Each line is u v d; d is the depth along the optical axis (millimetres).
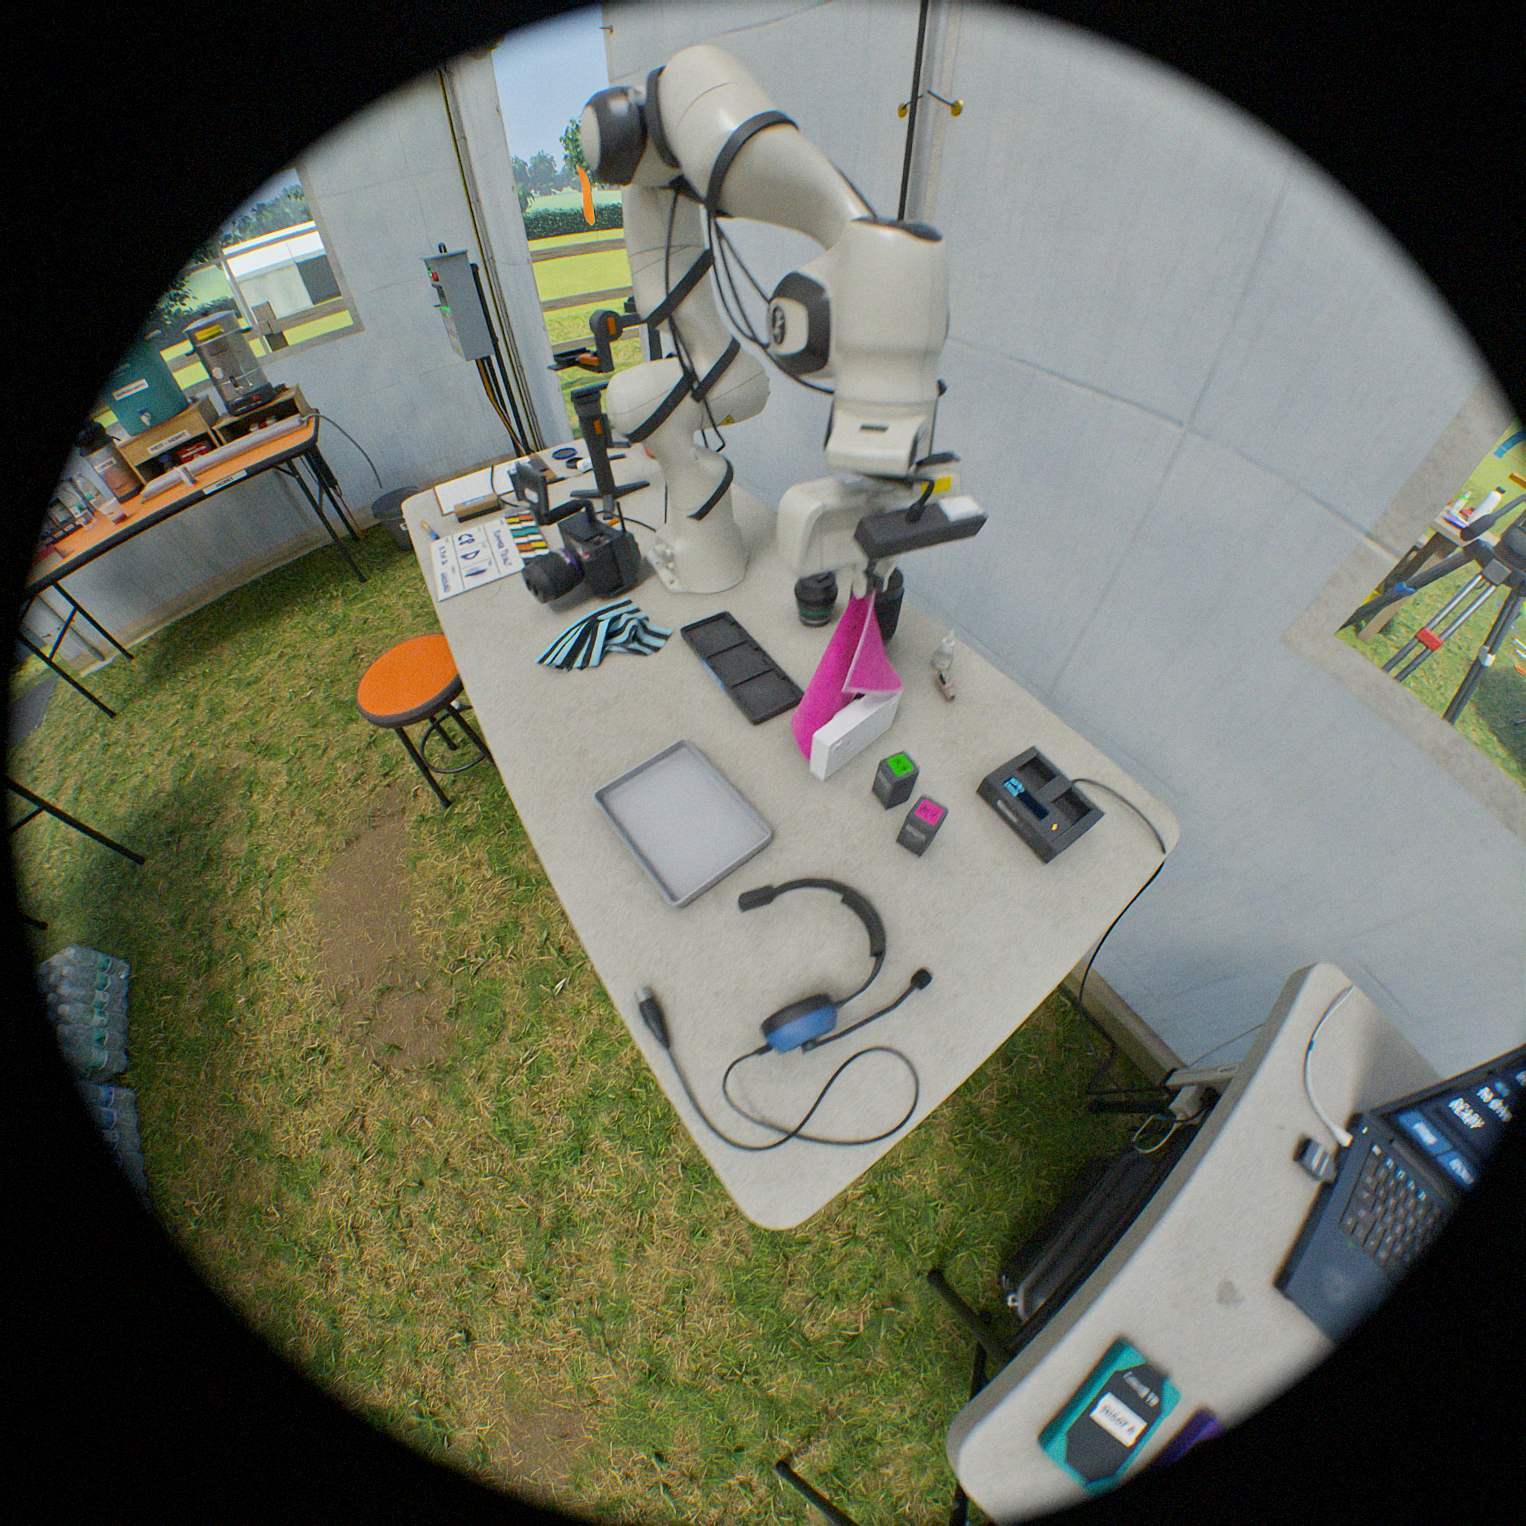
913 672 822
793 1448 657
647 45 665
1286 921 669
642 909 580
